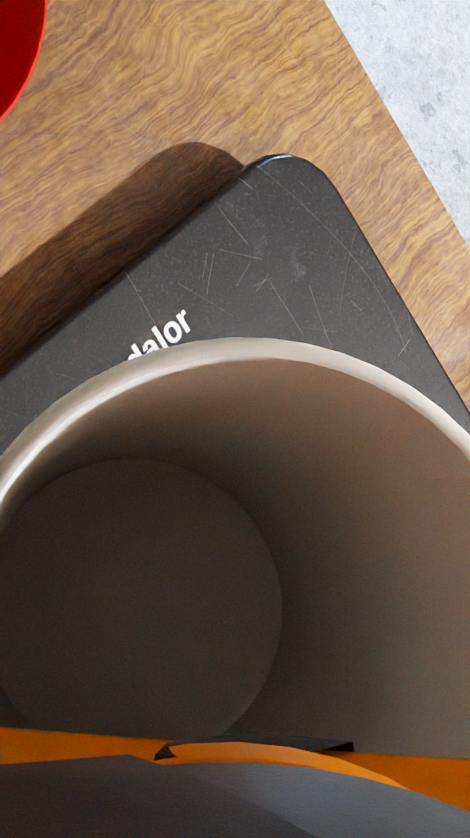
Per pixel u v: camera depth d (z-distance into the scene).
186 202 0.591
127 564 0.372
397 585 0.326
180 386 0.293
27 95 0.563
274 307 0.582
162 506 0.374
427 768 0.238
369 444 0.303
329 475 0.328
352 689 0.339
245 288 0.577
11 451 0.266
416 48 1.828
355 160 0.631
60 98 0.569
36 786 0.136
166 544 0.374
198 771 0.146
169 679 0.372
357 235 0.604
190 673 0.373
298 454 0.329
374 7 1.805
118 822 0.126
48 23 0.570
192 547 0.375
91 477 0.371
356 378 0.278
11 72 0.498
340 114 0.630
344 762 0.189
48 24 0.570
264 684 0.375
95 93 0.576
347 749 0.251
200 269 0.568
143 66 0.588
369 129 0.636
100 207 0.572
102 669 0.369
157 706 0.371
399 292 0.635
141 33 0.589
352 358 0.278
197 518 0.376
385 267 0.633
